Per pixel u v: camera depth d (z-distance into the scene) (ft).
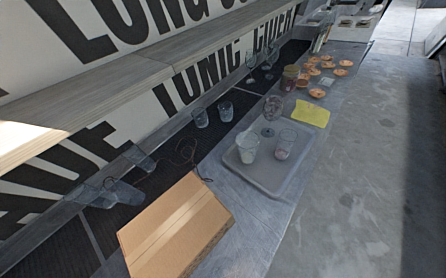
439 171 4.301
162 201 1.273
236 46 2.857
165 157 2.180
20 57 1.030
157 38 1.675
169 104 2.213
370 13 5.353
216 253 1.377
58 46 1.141
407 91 6.683
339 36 4.346
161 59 1.293
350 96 6.908
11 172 1.240
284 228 1.443
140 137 2.071
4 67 0.998
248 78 3.416
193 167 1.991
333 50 3.873
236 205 1.633
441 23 8.757
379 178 4.366
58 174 1.506
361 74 7.978
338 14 5.591
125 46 1.474
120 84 1.056
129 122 1.851
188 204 1.230
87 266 1.420
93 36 1.266
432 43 8.325
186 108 2.474
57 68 1.186
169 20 1.691
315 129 2.119
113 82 1.092
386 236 3.492
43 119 0.865
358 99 6.710
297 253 3.476
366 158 4.820
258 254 1.337
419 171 4.365
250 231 1.459
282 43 4.463
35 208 1.480
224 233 1.416
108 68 1.298
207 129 2.466
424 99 6.239
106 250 1.489
